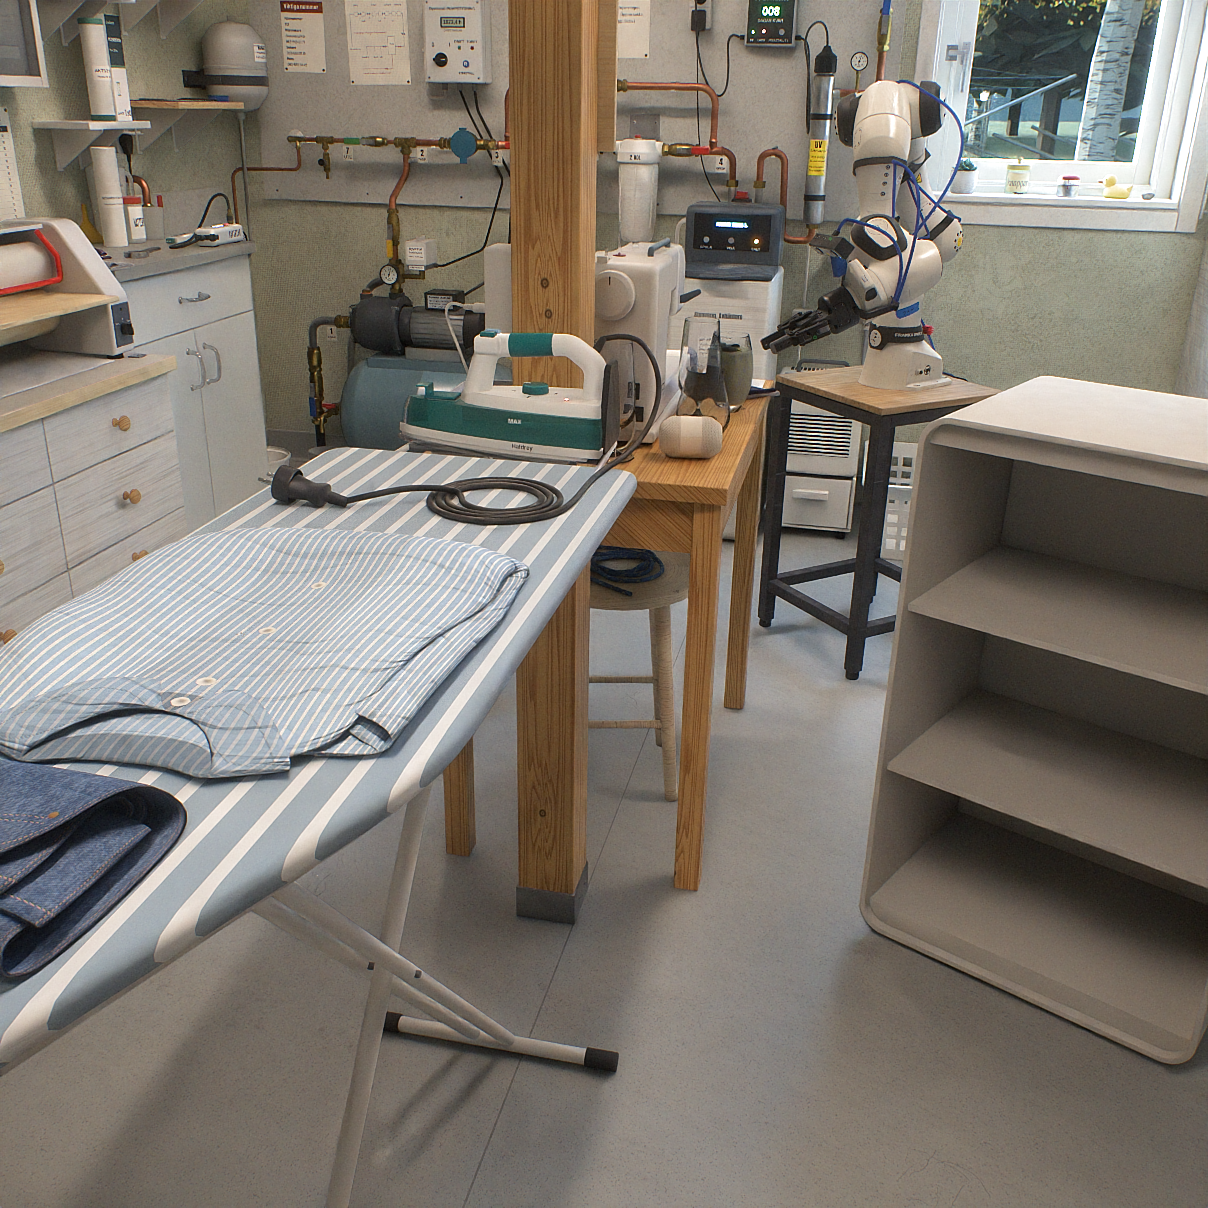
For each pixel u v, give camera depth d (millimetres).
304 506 1203
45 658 811
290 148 4034
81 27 3061
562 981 1846
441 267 4096
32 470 2356
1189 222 3533
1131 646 1625
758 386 2388
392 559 982
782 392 2860
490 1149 1548
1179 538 1816
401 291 3904
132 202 3210
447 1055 1698
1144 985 1776
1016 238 3665
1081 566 1908
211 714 765
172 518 2863
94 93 3119
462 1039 1708
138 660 842
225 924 634
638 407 1913
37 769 642
